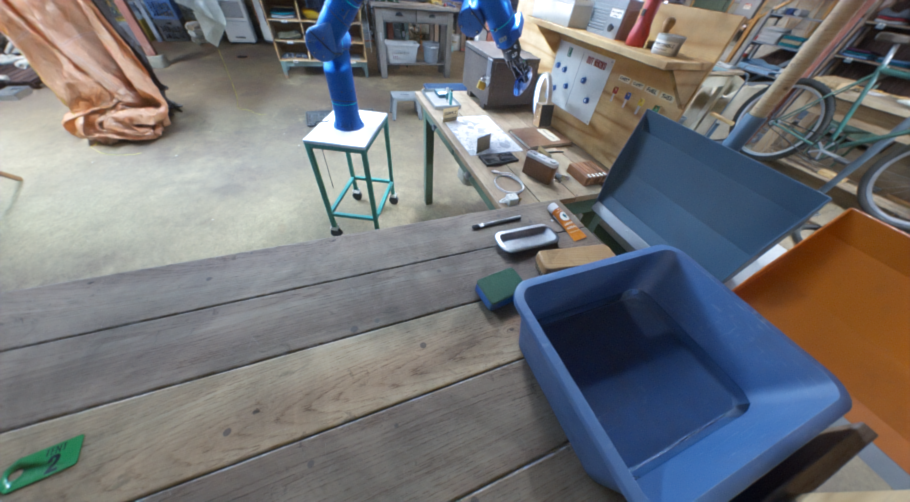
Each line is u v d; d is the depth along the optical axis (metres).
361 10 5.312
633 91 0.998
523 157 1.162
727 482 0.281
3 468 0.340
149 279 0.538
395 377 0.455
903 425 0.492
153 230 1.694
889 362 0.496
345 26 1.087
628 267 0.516
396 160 2.532
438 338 0.509
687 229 0.761
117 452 0.360
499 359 0.492
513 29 0.991
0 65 2.963
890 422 0.504
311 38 1.098
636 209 0.887
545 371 0.417
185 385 0.420
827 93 2.152
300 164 2.342
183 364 0.439
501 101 1.447
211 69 3.730
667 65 0.722
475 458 0.390
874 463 0.515
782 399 0.408
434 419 0.419
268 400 0.416
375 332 0.506
